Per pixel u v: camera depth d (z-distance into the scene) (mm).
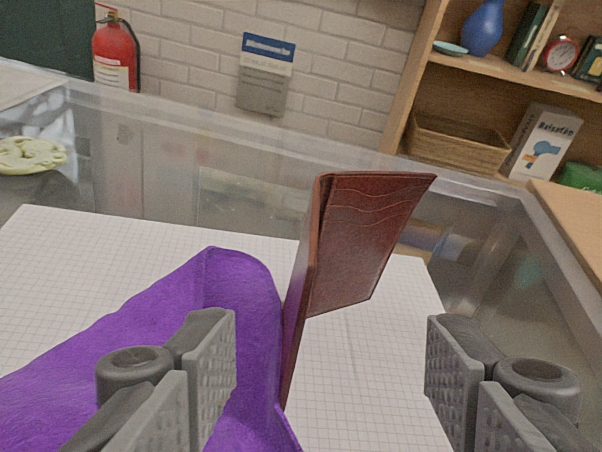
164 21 1740
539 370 87
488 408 81
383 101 1795
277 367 203
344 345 257
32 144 354
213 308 125
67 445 67
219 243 313
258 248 317
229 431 194
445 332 111
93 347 213
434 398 117
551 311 452
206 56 1792
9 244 270
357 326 272
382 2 1599
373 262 264
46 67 1943
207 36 1747
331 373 239
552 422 72
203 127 512
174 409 83
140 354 94
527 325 489
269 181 569
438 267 607
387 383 241
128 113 507
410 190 234
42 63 1935
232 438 193
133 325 230
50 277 255
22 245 272
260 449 194
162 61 1829
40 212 301
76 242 284
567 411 80
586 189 1623
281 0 1643
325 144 522
